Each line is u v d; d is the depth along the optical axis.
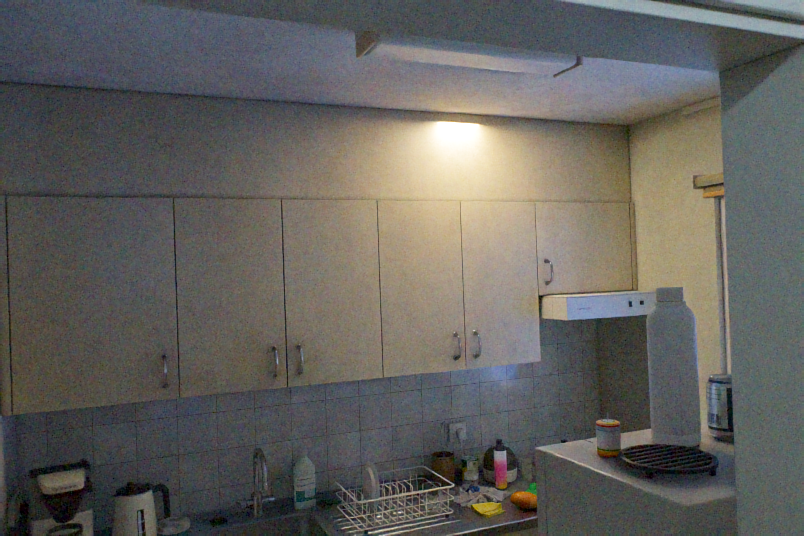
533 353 2.837
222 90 2.293
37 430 2.365
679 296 1.175
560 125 2.945
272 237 2.410
